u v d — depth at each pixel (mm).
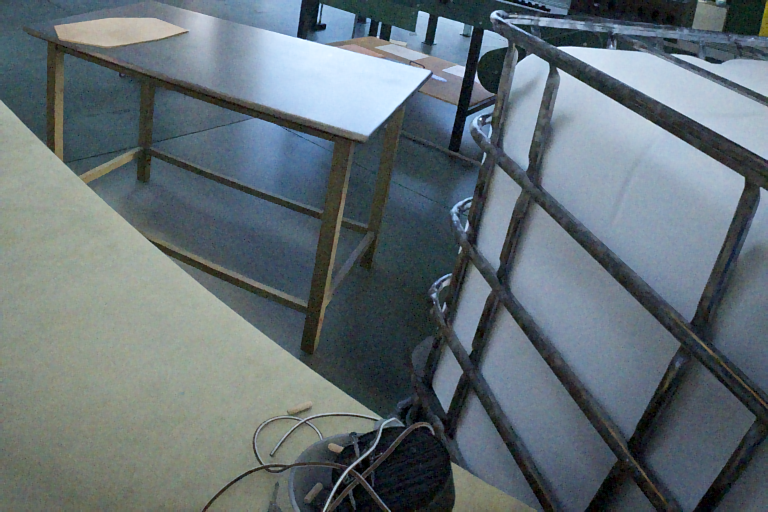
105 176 2599
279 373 726
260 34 2304
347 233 2457
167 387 667
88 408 604
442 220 2651
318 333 1715
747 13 5367
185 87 1692
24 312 741
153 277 886
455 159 3344
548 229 930
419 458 501
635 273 694
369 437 546
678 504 525
